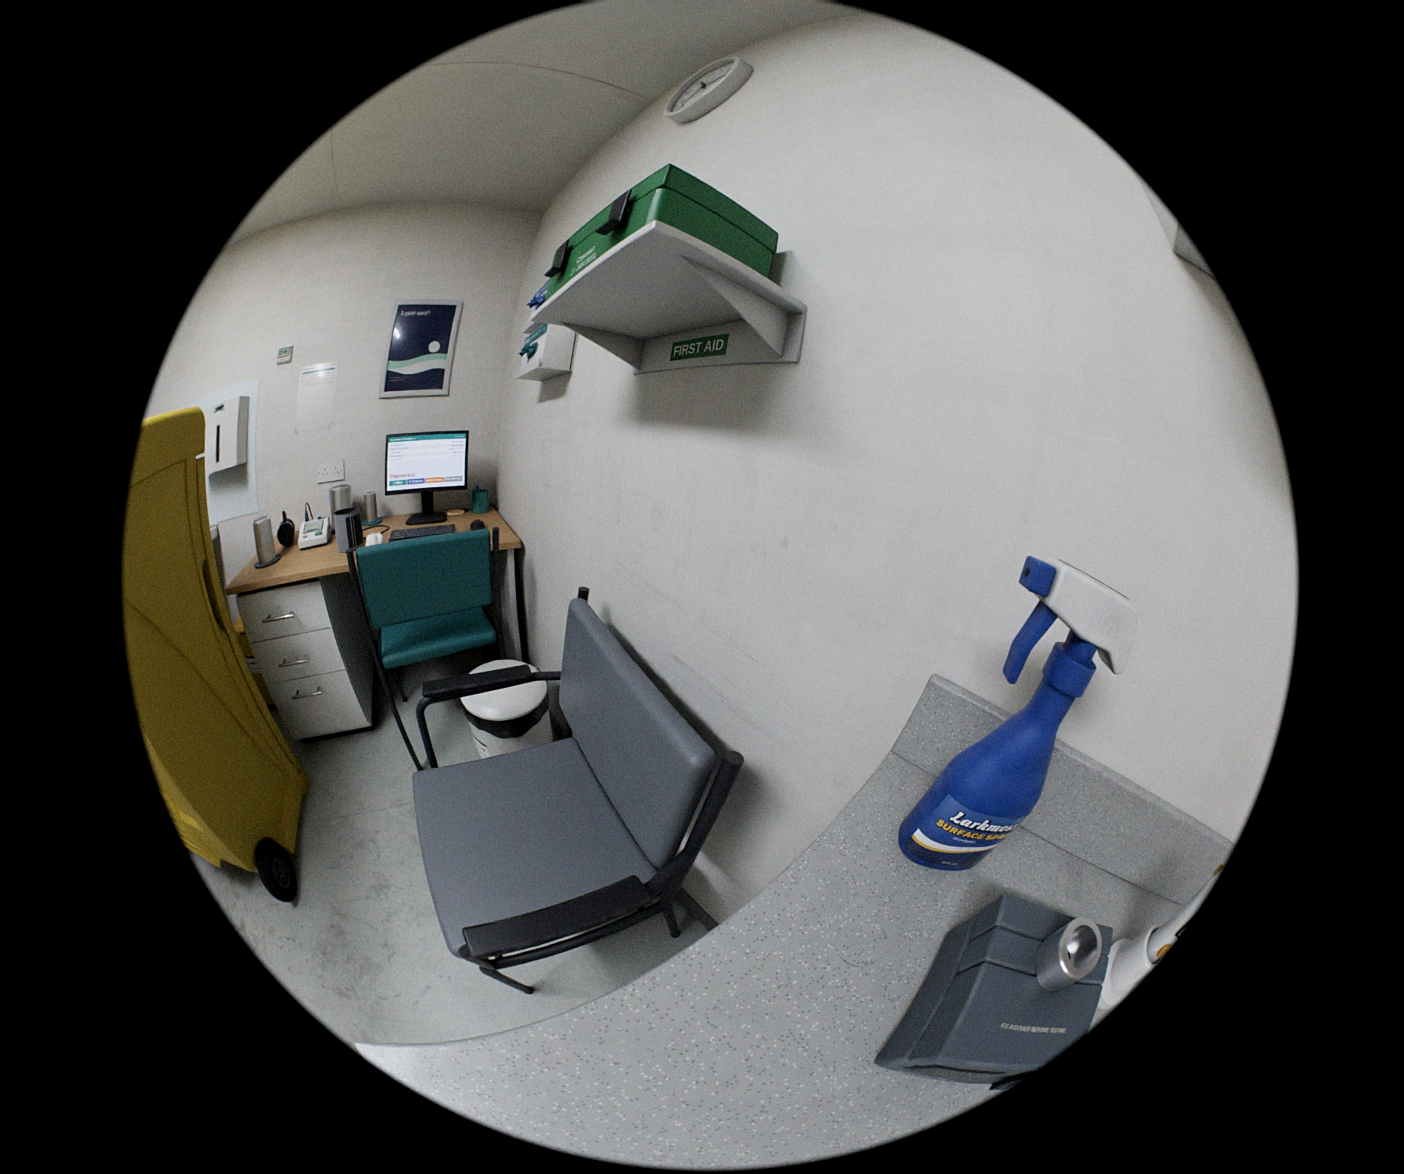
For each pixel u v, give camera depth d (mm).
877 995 91
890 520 297
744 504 423
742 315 288
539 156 584
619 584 678
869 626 326
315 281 452
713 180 344
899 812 230
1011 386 191
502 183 699
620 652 509
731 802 522
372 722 983
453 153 378
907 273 223
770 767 448
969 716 241
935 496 262
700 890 667
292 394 646
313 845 406
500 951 196
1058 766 174
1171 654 105
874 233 227
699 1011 90
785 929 143
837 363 303
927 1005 64
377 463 1108
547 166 663
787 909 157
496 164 554
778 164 262
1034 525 202
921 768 275
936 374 237
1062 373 154
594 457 697
